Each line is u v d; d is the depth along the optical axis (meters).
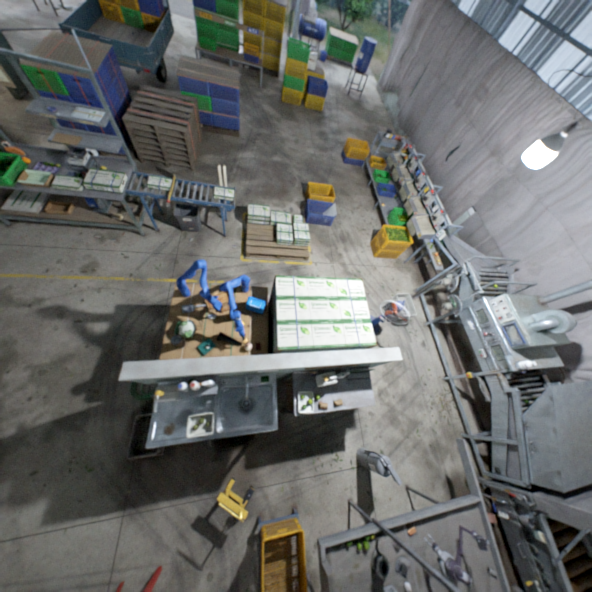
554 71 3.985
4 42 4.185
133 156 4.517
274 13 6.553
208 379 2.154
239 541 2.492
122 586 2.120
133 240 3.774
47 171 3.013
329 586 2.018
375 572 2.137
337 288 2.988
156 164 4.648
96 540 2.248
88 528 2.270
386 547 2.240
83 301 3.178
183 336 2.486
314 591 2.289
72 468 2.428
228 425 2.429
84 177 3.108
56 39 3.603
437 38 6.337
